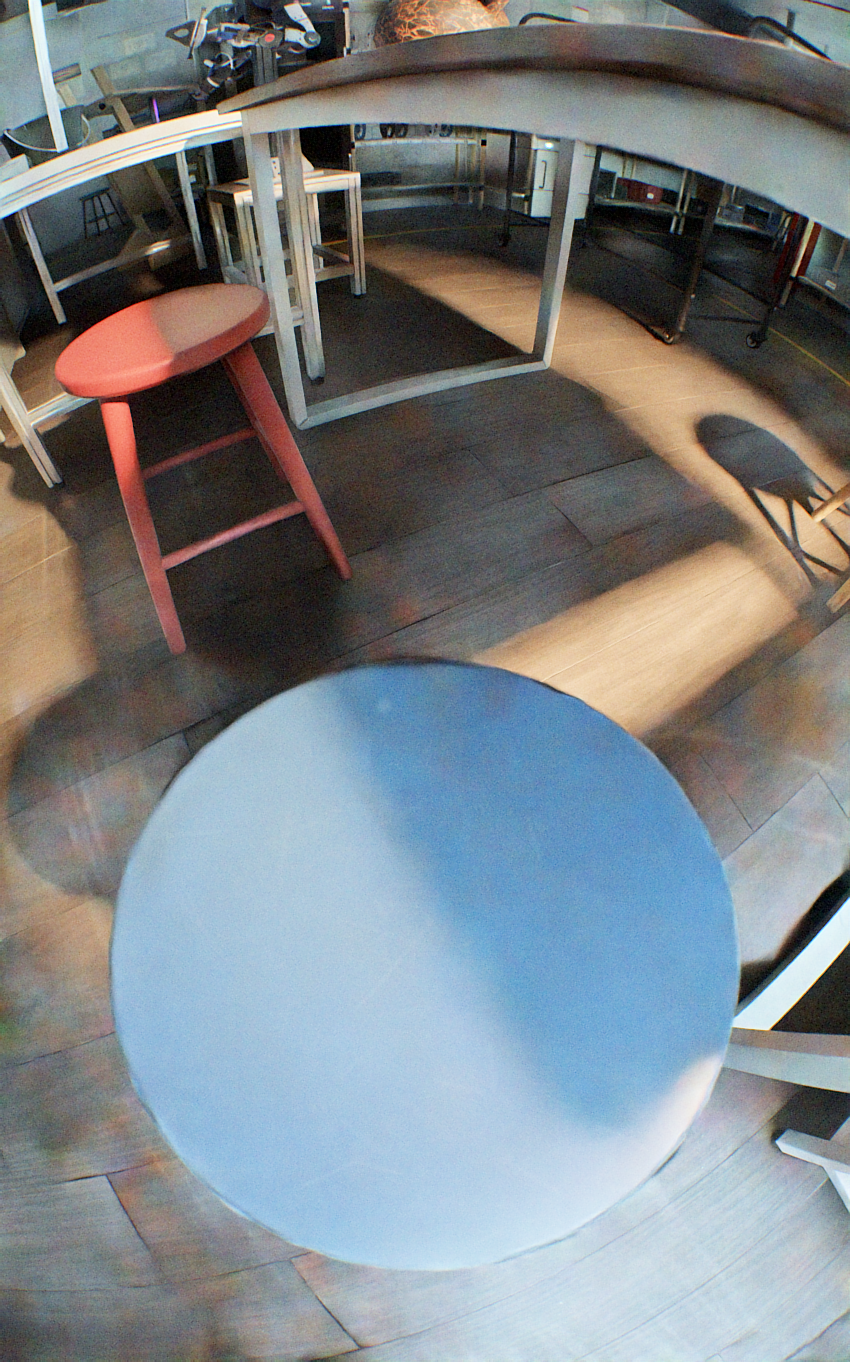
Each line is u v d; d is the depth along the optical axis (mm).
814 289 1926
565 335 1371
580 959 198
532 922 206
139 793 690
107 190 2756
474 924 206
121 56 1689
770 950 575
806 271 1891
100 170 513
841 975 544
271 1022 185
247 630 821
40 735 731
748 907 607
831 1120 438
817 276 1609
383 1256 134
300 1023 186
